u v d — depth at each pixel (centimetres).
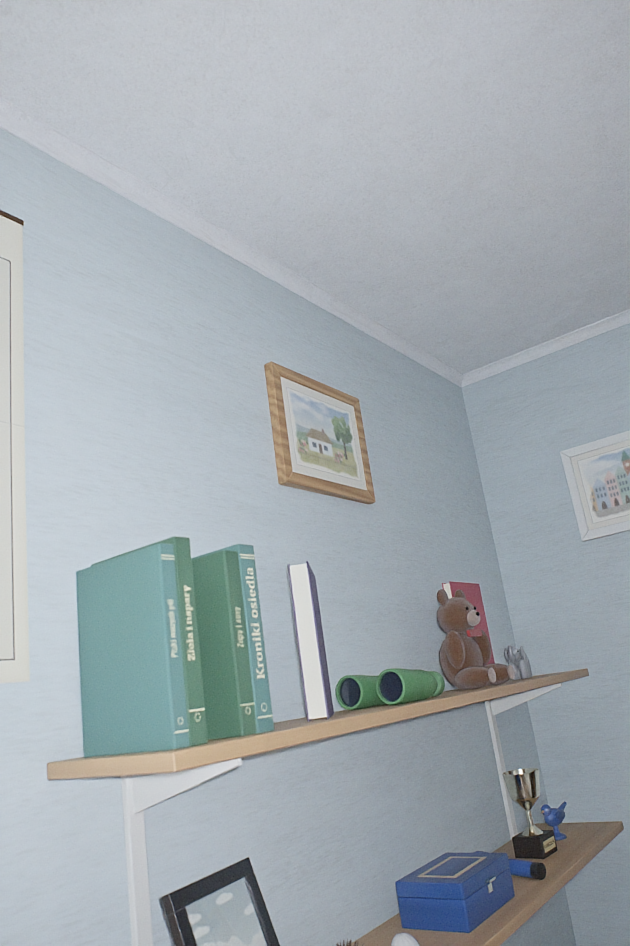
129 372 106.7
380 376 174.1
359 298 163.8
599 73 108.5
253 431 127.0
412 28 96.7
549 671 187.1
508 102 112.1
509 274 162.4
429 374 199.2
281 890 101.2
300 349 147.8
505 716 176.0
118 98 101.2
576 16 98.0
